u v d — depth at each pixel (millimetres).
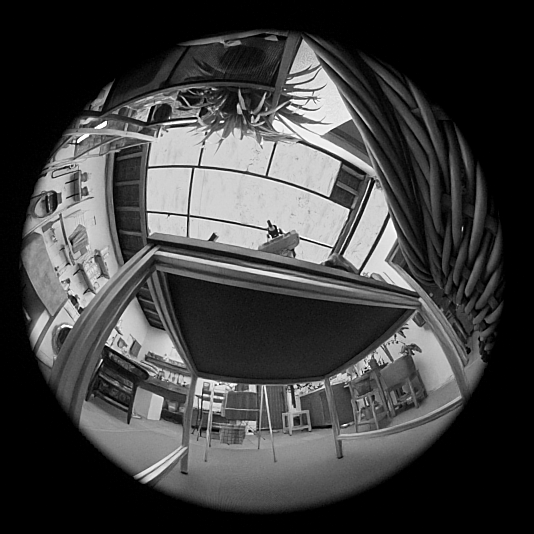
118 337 1871
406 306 366
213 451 587
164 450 314
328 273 308
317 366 711
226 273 253
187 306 360
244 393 1110
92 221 1051
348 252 2197
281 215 1855
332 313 396
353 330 478
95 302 104
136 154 1074
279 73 113
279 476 232
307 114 636
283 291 281
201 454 461
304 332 448
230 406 963
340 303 371
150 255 216
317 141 1118
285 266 294
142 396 1242
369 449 250
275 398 2870
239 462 429
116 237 1627
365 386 924
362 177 1444
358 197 1607
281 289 278
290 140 421
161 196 1568
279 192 1673
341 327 451
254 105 347
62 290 456
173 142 1146
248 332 433
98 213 1133
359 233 1990
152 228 1836
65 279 650
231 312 373
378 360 1483
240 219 1872
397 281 1542
